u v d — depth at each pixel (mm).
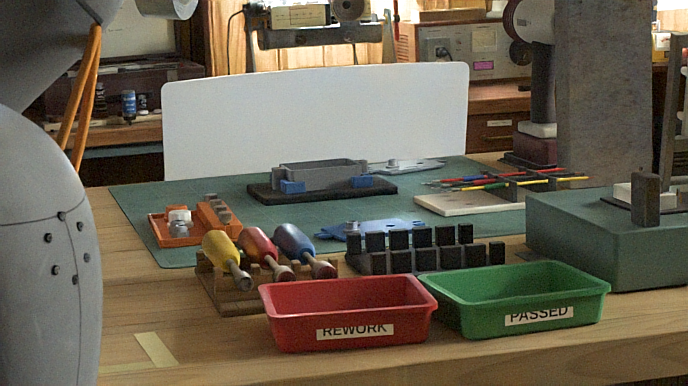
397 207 1563
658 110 4331
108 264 1392
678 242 1136
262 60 4117
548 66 1749
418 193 1638
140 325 1158
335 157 2591
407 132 2580
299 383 994
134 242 1487
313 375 994
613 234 1130
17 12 777
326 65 4149
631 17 1563
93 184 4137
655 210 1133
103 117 3495
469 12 3876
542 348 1015
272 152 2574
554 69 1755
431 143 2595
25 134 708
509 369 1015
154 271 1347
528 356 1015
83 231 709
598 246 1161
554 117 1771
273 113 2537
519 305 1038
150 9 1558
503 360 1012
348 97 2536
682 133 1131
